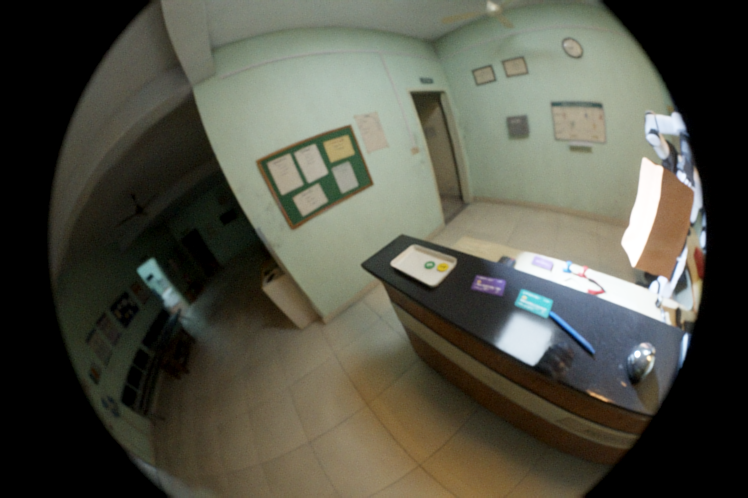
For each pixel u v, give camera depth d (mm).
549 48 693
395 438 747
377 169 1815
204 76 632
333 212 1656
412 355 1274
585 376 124
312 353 1575
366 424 880
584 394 102
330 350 1557
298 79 1120
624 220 936
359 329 1686
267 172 1225
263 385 1314
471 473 383
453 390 919
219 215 5637
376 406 989
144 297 2032
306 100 1228
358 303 2013
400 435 758
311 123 1320
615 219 1070
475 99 1999
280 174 1288
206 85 700
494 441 508
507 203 2596
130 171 867
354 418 937
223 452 557
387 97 1649
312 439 812
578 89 769
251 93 954
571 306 246
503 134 2019
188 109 1050
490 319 335
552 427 234
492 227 2267
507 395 406
